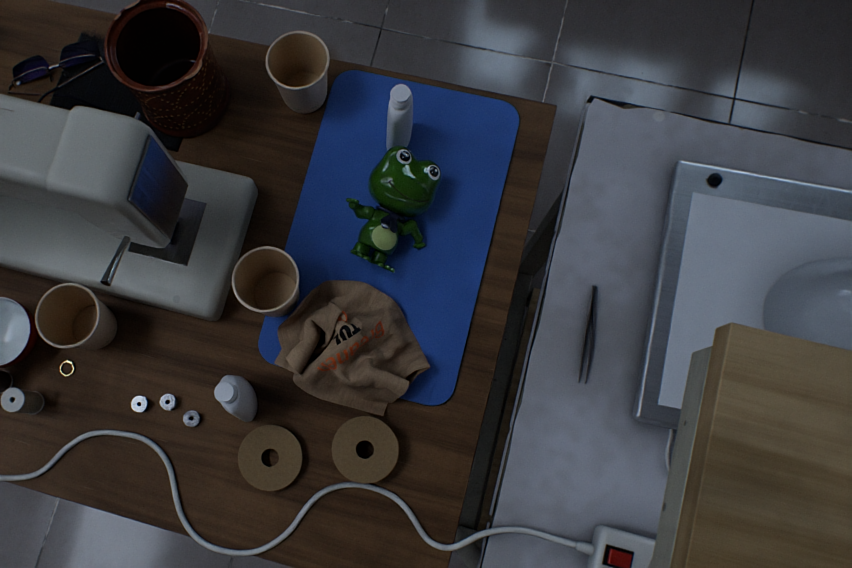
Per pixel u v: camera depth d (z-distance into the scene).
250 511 0.920
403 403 0.929
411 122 0.932
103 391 0.963
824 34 1.757
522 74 1.802
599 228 0.908
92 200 0.698
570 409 0.872
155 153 0.731
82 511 1.697
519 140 0.979
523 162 0.973
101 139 0.700
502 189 0.964
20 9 1.078
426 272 0.952
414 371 0.911
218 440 0.939
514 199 0.965
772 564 0.383
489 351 0.931
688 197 0.885
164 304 0.931
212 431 0.942
